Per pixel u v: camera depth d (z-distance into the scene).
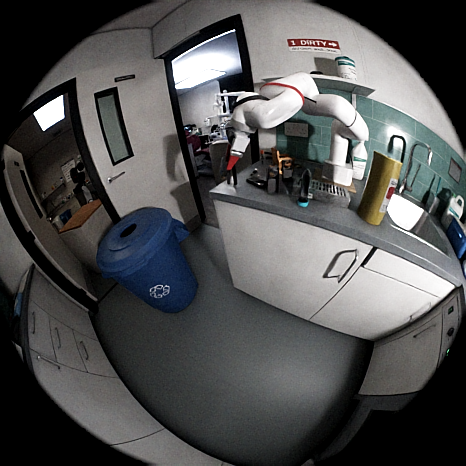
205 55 1.277
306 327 0.871
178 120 1.158
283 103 0.237
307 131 0.654
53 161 1.506
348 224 0.335
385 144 0.402
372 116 0.358
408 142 0.276
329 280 0.509
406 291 0.269
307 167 0.696
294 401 0.465
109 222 1.344
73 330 0.498
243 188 0.548
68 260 1.008
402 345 0.245
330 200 0.411
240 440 0.253
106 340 0.813
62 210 1.987
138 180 1.074
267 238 0.576
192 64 1.554
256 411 0.454
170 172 1.315
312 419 0.298
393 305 0.336
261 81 0.570
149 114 0.871
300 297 0.703
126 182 0.988
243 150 0.362
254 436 0.276
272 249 0.599
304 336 0.823
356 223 0.333
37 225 0.533
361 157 0.485
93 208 1.155
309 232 0.443
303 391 0.509
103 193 0.935
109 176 0.843
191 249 1.628
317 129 0.617
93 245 1.082
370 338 0.541
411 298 0.253
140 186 1.111
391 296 0.331
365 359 0.511
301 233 0.465
